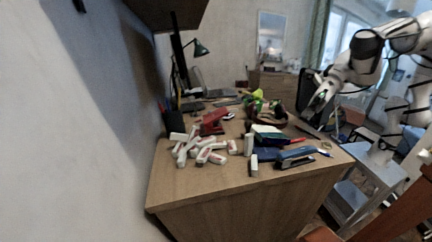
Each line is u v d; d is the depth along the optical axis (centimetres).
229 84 220.3
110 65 19.7
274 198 41.5
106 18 15.1
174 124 45.0
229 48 173.5
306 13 142.2
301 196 46.1
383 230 21.1
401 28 16.6
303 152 34.7
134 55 31.7
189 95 101.6
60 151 10.3
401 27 16.5
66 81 10.1
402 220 16.5
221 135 48.9
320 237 43.9
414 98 36.5
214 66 190.2
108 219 17.8
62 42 8.0
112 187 20.5
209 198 32.5
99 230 15.3
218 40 160.2
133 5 22.5
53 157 9.4
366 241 26.6
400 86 228.9
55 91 8.8
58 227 9.1
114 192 20.9
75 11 8.2
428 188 11.3
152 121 49.7
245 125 42.3
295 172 35.7
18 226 5.3
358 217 76.4
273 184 36.0
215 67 191.9
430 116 34.8
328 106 80.6
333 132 229.3
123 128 26.5
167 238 42.8
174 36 36.3
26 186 6.4
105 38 16.4
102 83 17.9
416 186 13.0
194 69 76.1
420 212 13.2
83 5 8.6
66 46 8.7
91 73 14.5
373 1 107.0
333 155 42.0
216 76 203.8
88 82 14.2
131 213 25.3
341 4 128.1
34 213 6.8
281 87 206.9
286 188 39.6
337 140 205.2
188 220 36.7
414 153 92.6
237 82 207.9
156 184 32.9
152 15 32.4
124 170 25.5
